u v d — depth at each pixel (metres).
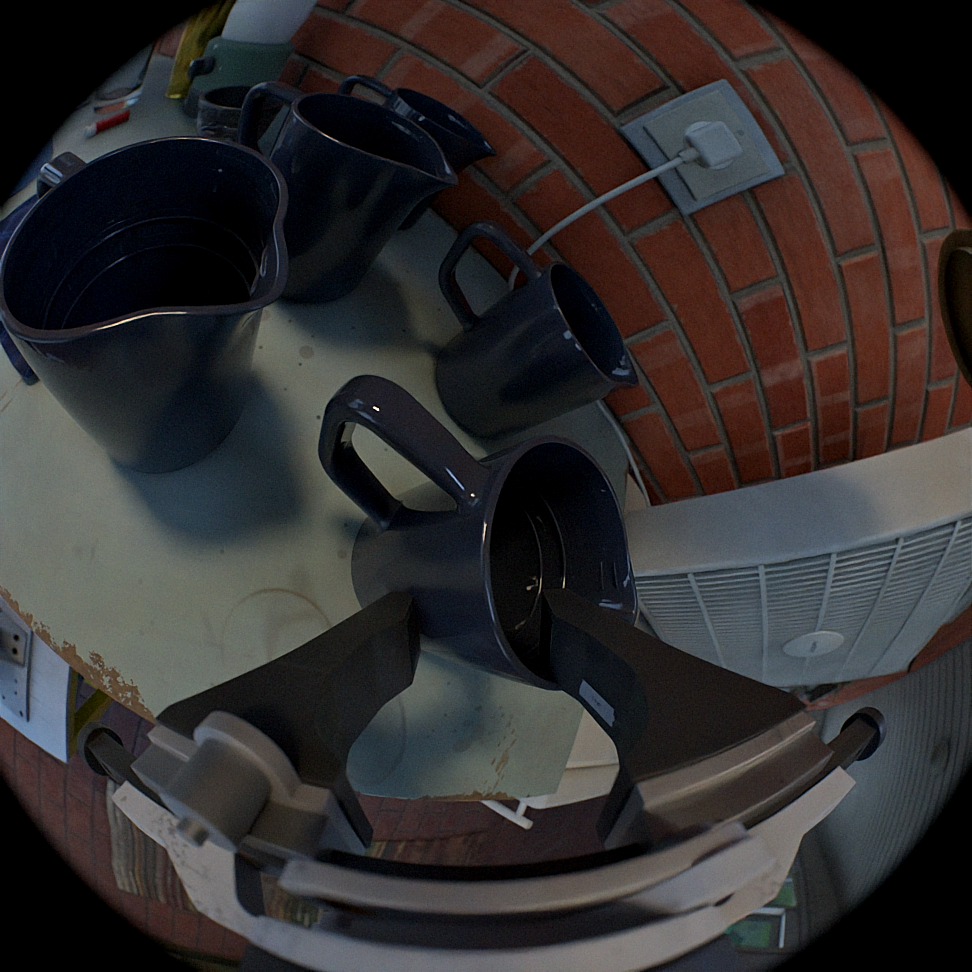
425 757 0.156
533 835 1.151
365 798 0.757
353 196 0.097
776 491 0.256
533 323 0.153
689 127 0.111
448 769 0.163
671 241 0.221
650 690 0.053
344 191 0.093
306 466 0.153
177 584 0.099
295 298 0.151
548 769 0.219
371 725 0.143
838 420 0.259
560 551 0.164
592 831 1.472
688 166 0.142
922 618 0.129
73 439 0.067
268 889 0.359
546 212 0.243
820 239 0.131
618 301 0.298
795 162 0.089
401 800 0.831
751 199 0.147
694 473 0.461
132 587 0.083
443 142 0.136
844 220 0.097
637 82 0.099
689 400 0.361
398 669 0.087
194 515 0.110
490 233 0.135
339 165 0.080
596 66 0.097
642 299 0.285
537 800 0.240
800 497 0.228
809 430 0.297
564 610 0.093
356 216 0.110
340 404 0.074
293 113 0.056
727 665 0.412
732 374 0.304
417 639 0.105
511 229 0.269
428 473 0.084
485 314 0.184
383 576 0.122
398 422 0.077
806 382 0.257
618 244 0.246
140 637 0.080
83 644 0.057
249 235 0.074
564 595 0.104
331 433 0.085
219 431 0.107
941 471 0.090
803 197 0.111
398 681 0.087
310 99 0.063
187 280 0.088
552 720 0.233
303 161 0.075
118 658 0.068
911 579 0.126
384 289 0.206
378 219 0.118
